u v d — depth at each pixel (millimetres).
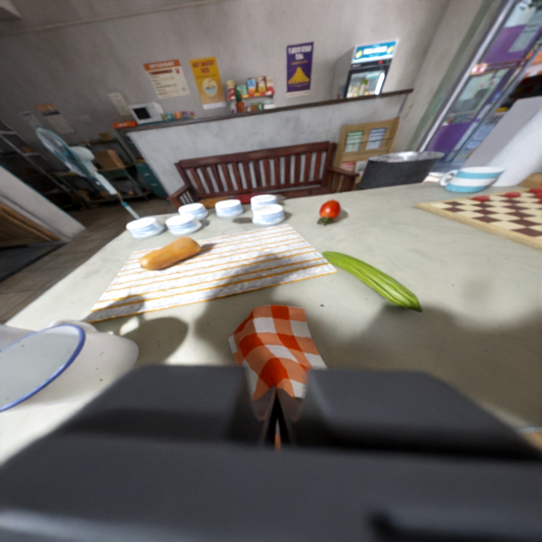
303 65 2524
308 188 1934
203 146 1582
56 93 2564
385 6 2163
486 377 155
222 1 2046
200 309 257
